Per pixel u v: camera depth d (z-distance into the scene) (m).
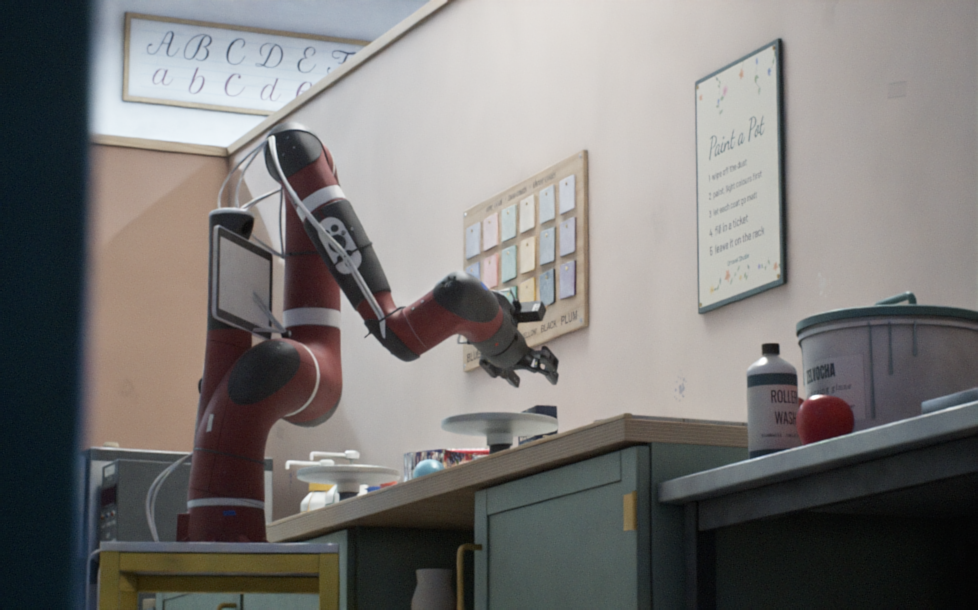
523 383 5.861
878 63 4.630
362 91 6.896
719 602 4.060
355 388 6.779
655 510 4.044
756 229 4.956
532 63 5.947
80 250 0.309
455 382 6.202
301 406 4.911
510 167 6.012
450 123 6.348
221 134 10.550
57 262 0.307
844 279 4.679
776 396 3.854
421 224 6.463
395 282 6.587
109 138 7.705
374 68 6.831
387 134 6.713
